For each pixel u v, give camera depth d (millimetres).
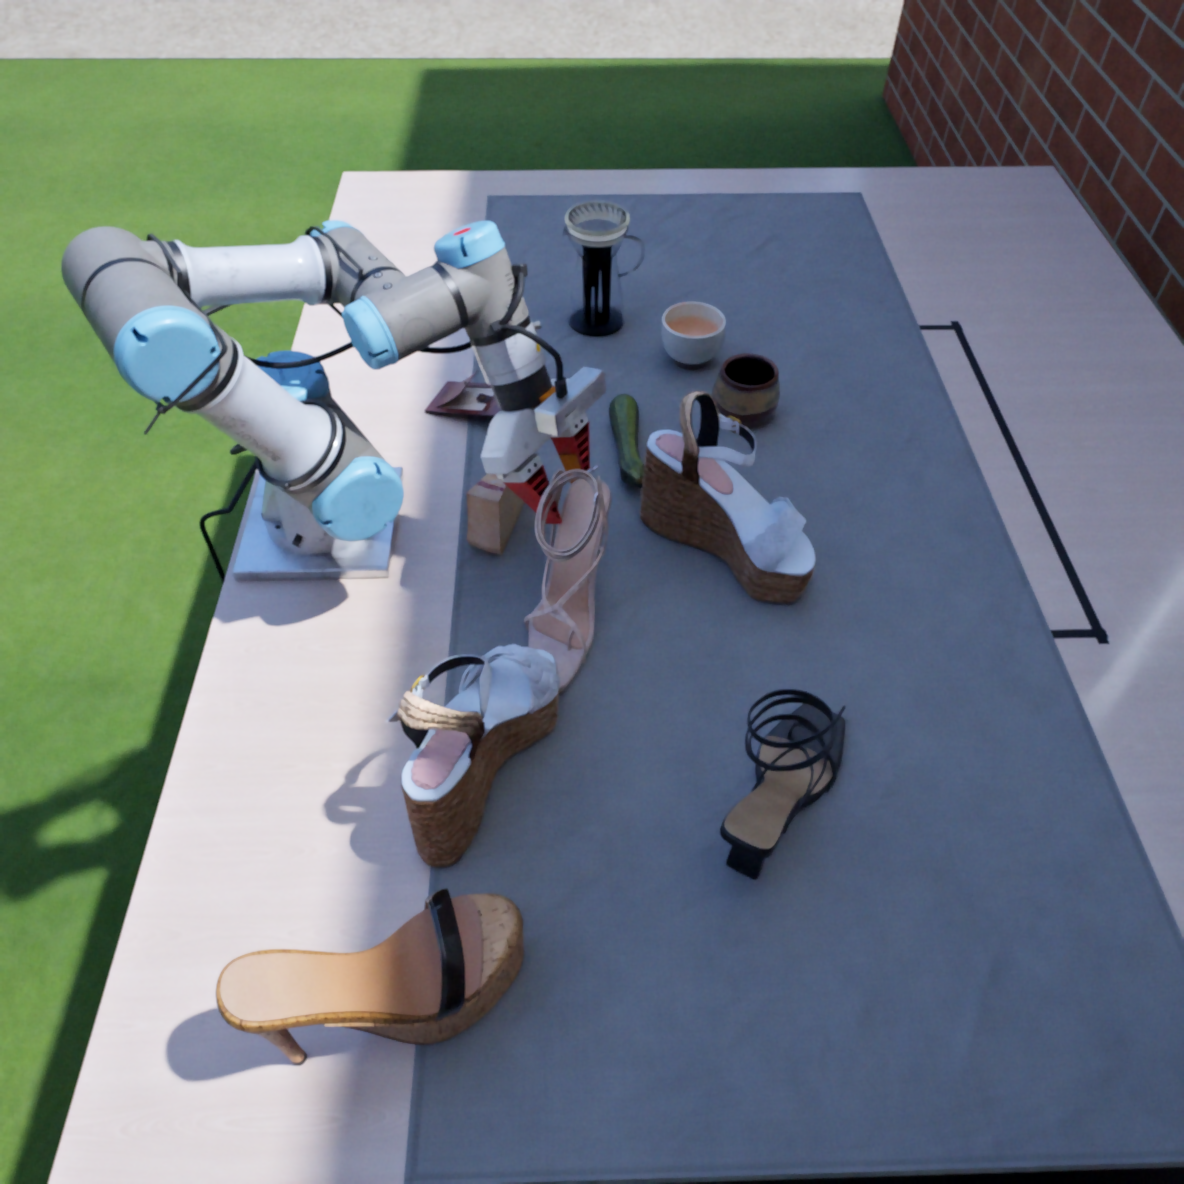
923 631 1069
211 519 2167
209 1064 777
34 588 2032
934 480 1229
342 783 943
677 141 3398
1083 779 949
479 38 3995
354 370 1375
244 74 3754
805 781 933
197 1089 765
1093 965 831
